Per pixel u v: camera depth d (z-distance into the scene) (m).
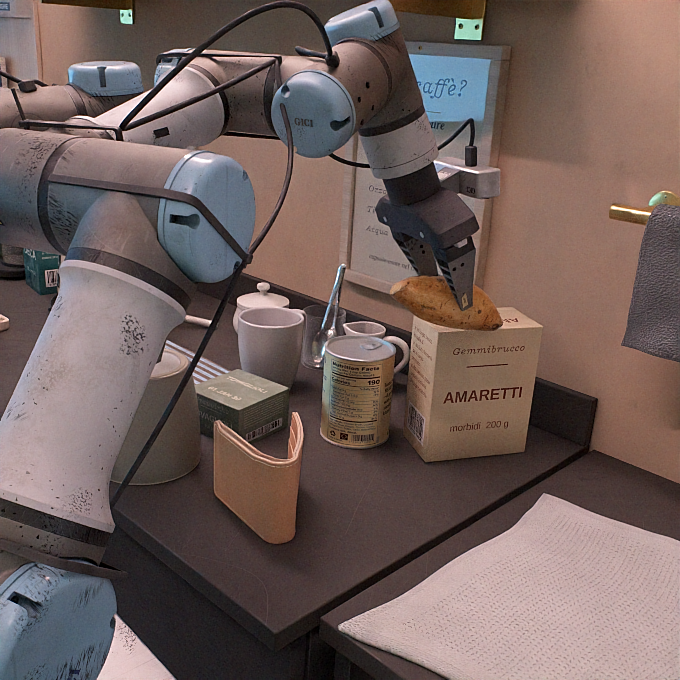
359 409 0.901
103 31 1.519
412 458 0.904
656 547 0.752
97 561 0.422
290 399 1.035
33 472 0.400
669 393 0.885
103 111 0.687
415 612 0.650
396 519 0.785
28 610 0.374
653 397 0.899
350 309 1.209
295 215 1.251
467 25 0.958
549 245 0.950
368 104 0.624
